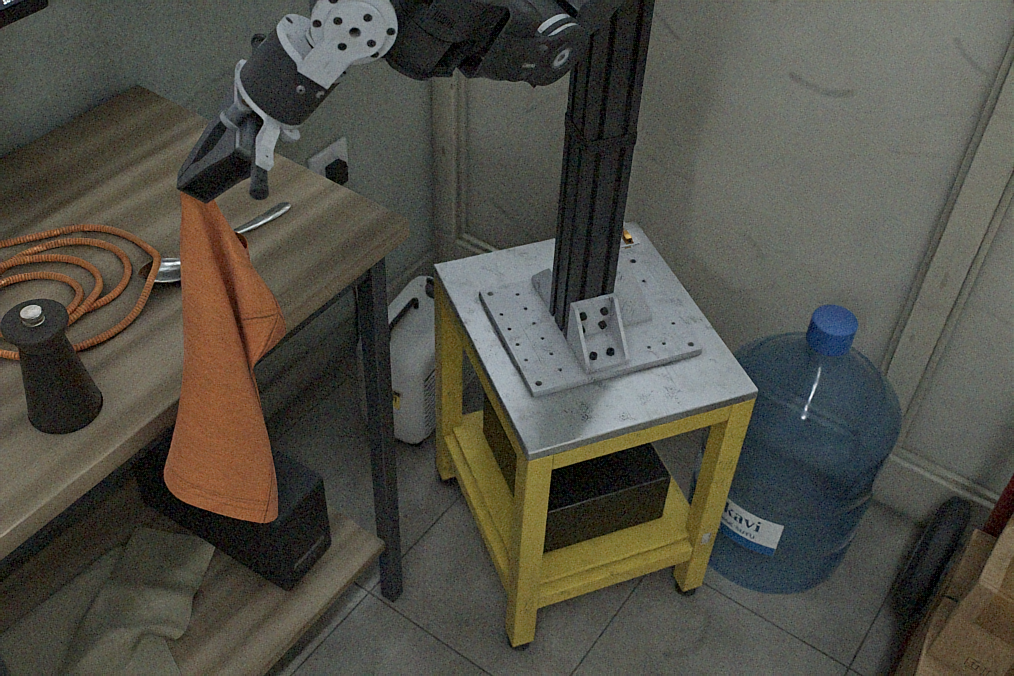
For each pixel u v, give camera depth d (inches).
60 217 46.12
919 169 59.11
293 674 63.18
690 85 64.75
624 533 63.97
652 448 63.48
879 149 59.84
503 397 54.06
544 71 35.11
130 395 39.20
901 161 59.47
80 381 37.29
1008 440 65.75
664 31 63.68
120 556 61.02
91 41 51.05
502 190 79.54
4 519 35.22
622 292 55.50
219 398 36.09
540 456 52.09
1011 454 66.20
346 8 27.34
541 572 61.85
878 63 57.06
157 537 61.72
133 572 59.77
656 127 68.00
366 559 61.61
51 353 35.90
